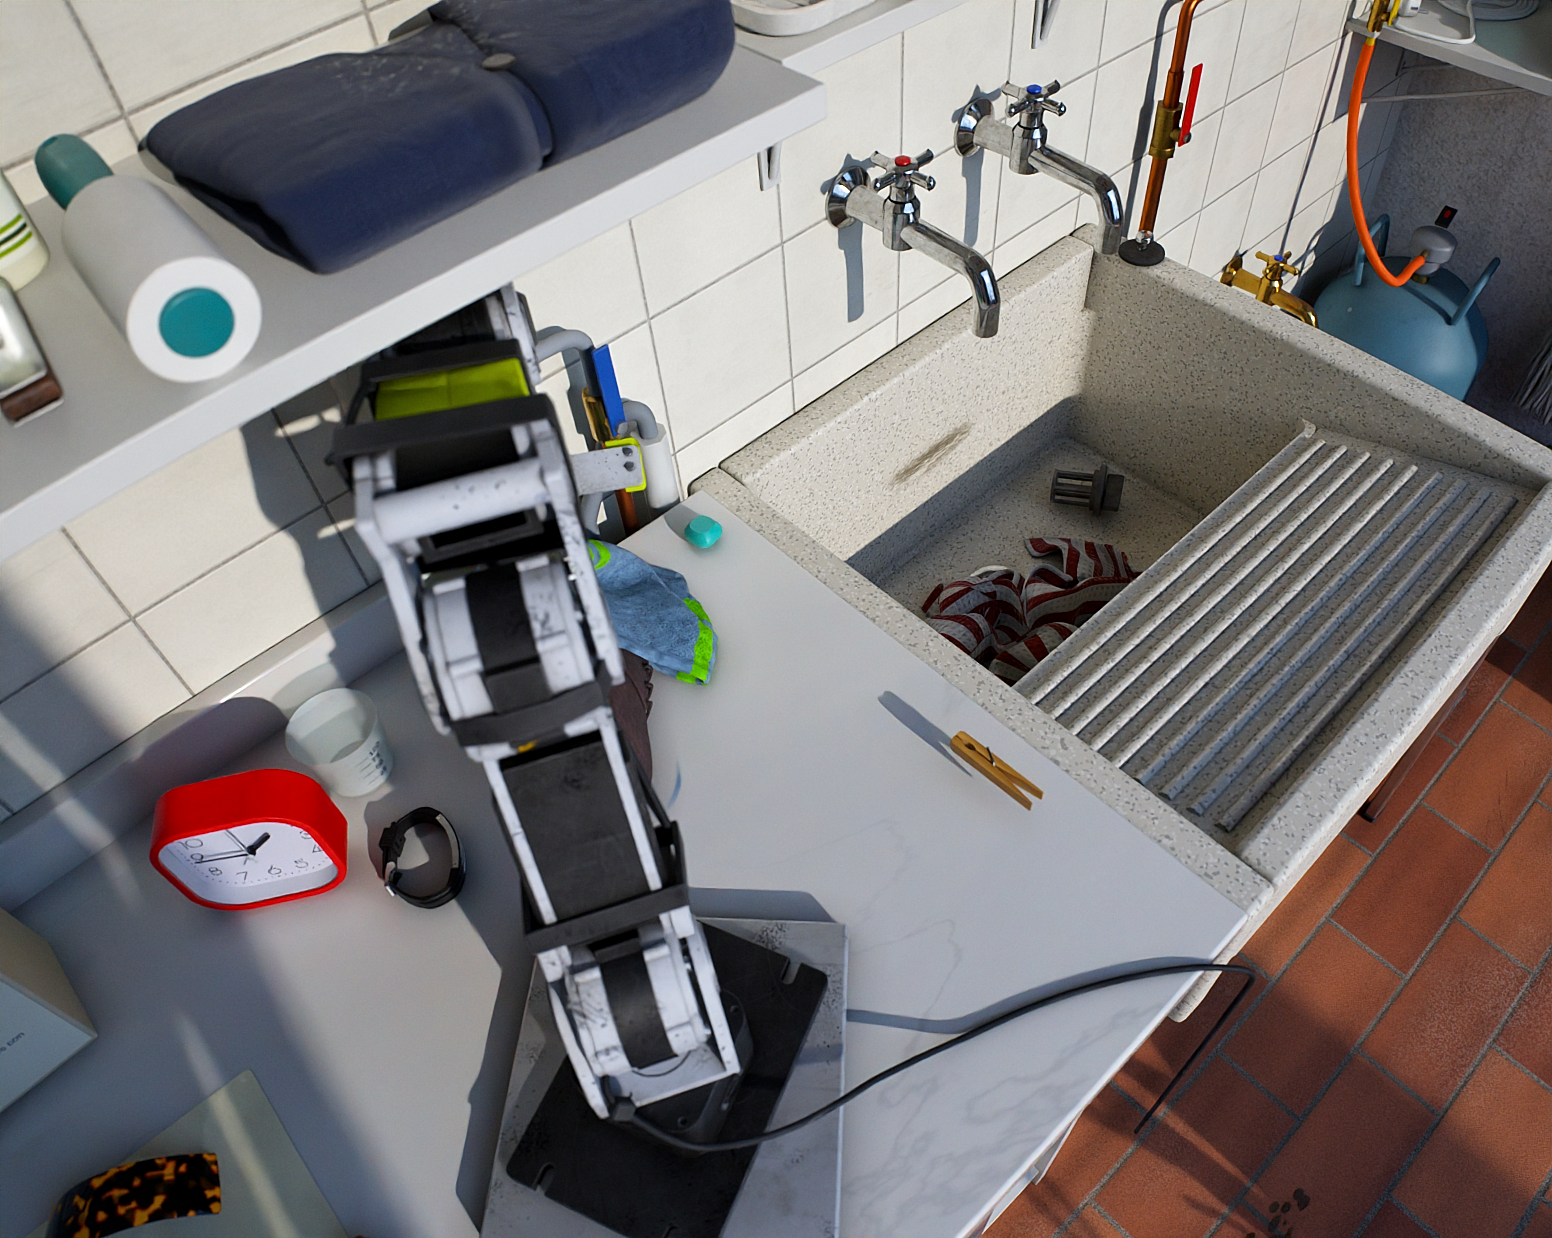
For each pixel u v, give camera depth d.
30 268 0.488
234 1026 0.699
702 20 0.509
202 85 0.576
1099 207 0.978
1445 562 0.965
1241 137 1.444
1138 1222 1.368
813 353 1.078
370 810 0.797
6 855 0.732
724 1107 0.600
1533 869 1.622
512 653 0.420
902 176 0.901
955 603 1.233
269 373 0.437
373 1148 0.646
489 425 0.434
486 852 0.769
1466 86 1.687
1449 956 1.550
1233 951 0.811
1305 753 0.848
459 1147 0.644
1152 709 0.921
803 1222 0.592
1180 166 1.374
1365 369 1.090
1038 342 1.290
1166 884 0.721
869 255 1.053
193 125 0.491
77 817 0.759
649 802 0.553
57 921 0.753
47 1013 0.653
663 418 0.982
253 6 0.570
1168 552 1.066
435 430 0.433
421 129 0.449
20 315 0.440
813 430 1.087
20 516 0.396
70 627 0.701
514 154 0.477
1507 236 1.773
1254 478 1.121
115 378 0.438
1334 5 1.418
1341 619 0.941
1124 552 1.338
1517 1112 1.404
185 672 0.786
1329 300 1.847
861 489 1.201
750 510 1.022
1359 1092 1.443
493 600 0.427
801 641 0.869
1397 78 1.707
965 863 0.740
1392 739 0.822
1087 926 0.706
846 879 0.738
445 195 0.466
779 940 0.696
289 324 0.451
